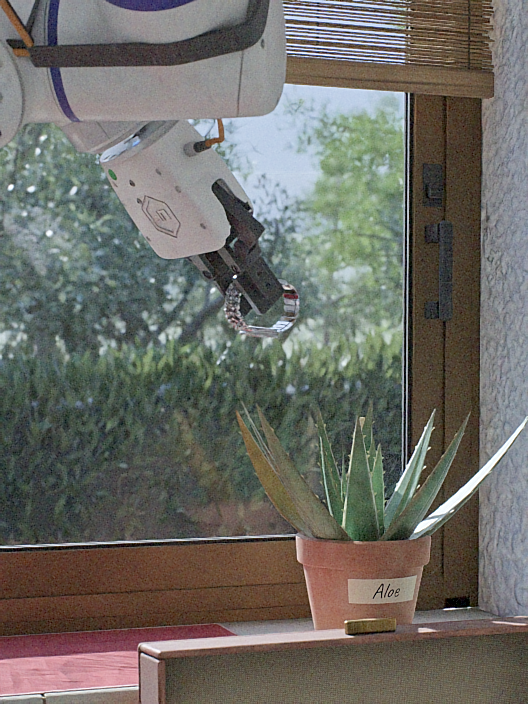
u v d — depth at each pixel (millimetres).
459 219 1552
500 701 1257
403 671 1225
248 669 1175
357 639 1160
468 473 1557
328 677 1200
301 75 1412
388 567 1286
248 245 1160
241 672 1173
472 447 1559
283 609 1486
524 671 1267
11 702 1142
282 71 999
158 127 1134
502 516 1517
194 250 1172
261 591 1478
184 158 1126
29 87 954
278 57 985
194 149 1119
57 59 941
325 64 1421
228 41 921
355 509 1294
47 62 945
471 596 1559
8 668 1246
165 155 1122
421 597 1539
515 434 1363
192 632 1409
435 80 1462
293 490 1265
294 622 1469
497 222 1531
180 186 1127
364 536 1307
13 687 1177
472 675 1249
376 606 1295
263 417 1229
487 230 1549
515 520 1492
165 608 1443
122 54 929
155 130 1130
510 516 1501
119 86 959
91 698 1163
